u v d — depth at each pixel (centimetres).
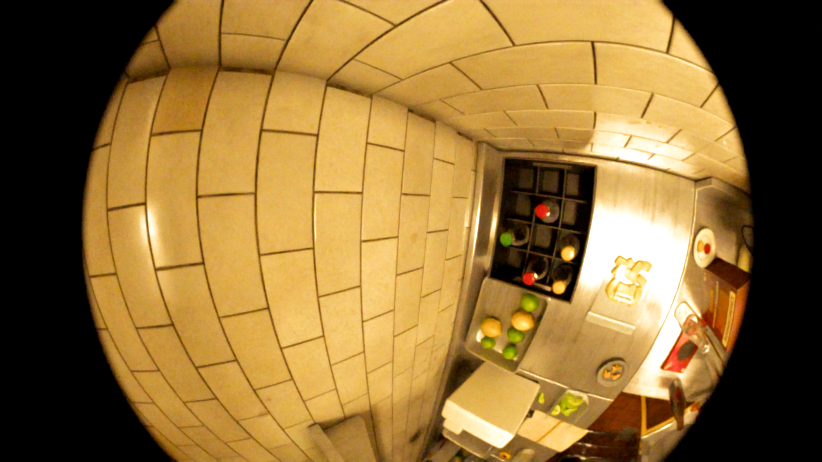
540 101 22.3
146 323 7.3
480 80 20.8
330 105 23.5
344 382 34.0
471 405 44.6
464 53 15.6
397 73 21.1
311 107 21.7
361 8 9.5
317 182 25.2
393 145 32.9
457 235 52.7
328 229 27.8
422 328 50.0
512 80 19.0
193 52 5.7
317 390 29.3
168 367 8.6
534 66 14.8
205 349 14.6
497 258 50.8
